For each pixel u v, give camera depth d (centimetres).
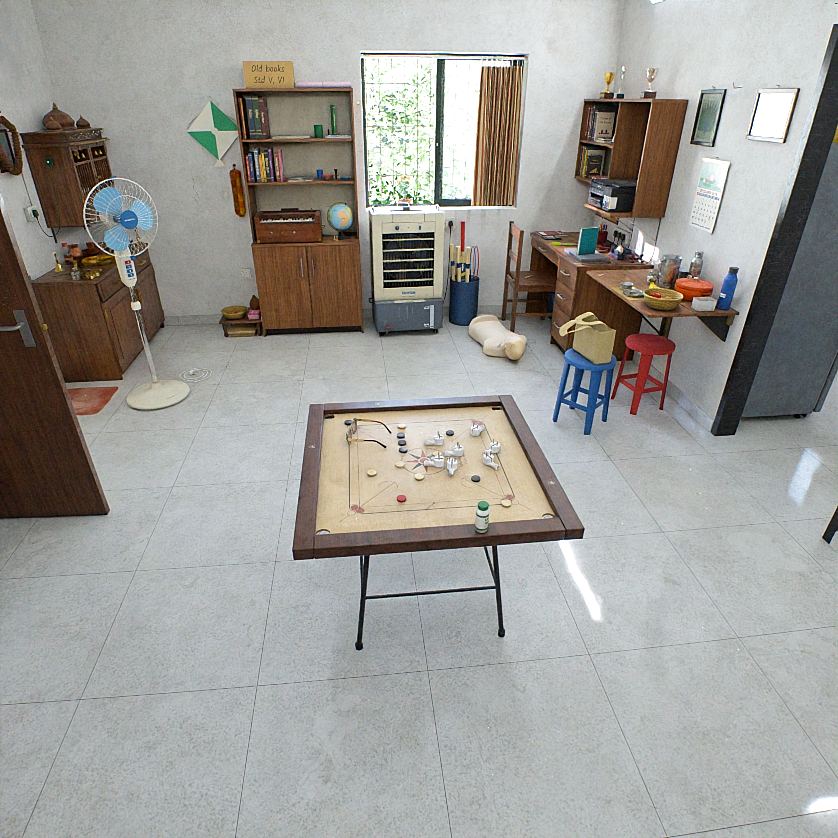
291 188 444.2
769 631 207.6
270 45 394.2
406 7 391.4
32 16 366.4
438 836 149.0
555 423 343.2
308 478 183.0
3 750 167.2
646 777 162.2
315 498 173.8
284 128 421.8
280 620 212.6
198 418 347.2
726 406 319.7
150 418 347.0
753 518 265.0
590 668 194.7
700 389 343.2
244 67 376.7
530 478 186.9
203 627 209.4
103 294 366.3
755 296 288.8
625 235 422.4
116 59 387.6
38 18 369.9
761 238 282.7
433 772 163.9
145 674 191.5
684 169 345.9
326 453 199.7
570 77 425.4
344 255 437.8
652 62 373.7
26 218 354.5
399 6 390.6
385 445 204.4
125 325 398.7
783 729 174.2
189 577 231.4
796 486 287.1
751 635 206.2
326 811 154.4
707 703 182.6
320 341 457.8
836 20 227.7
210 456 310.3
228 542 250.1
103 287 366.4
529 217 477.3
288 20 387.7
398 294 453.6
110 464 302.9
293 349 443.1
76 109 400.2
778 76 262.9
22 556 240.8
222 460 306.9
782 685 187.9
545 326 489.9
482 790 159.5
